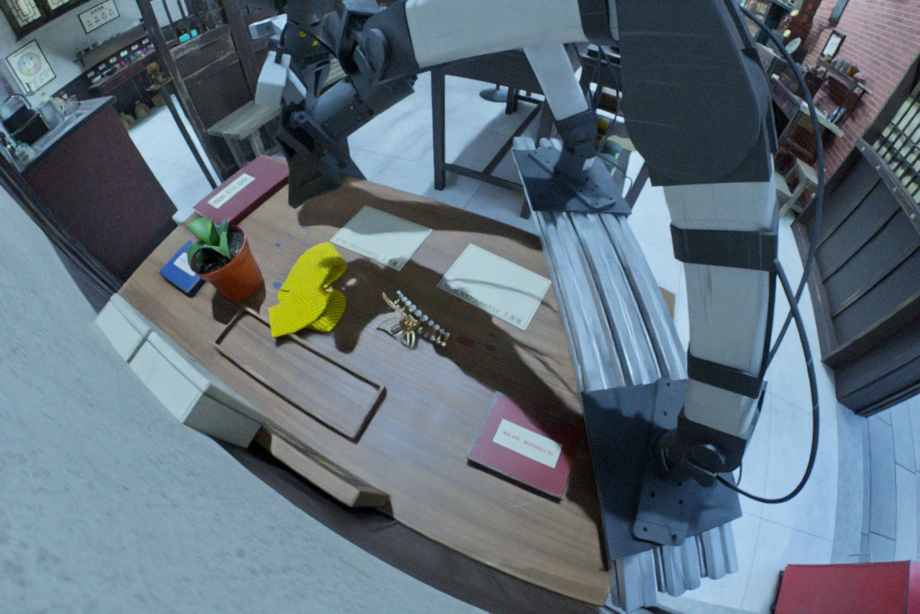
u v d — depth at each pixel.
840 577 0.510
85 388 0.093
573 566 0.318
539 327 0.478
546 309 0.494
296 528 0.137
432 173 1.873
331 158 0.607
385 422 0.404
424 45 0.202
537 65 0.398
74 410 0.072
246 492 0.140
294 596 0.074
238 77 1.482
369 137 2.105
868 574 0.416
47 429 0.051
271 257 0.540
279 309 0.470
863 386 0.987
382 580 0.130
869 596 0.370
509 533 0.340
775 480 0.991
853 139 1.240
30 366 0.063
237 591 0.059
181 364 0.189
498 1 0.147
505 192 1.793
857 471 0.940
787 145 1.878
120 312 0.210
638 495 0.313
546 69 0.402
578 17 0.123
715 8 0.071
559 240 0.522
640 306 0.469
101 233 1.201
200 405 0.182
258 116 1.484
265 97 0.242
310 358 0.440
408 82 0.300
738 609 0.747
